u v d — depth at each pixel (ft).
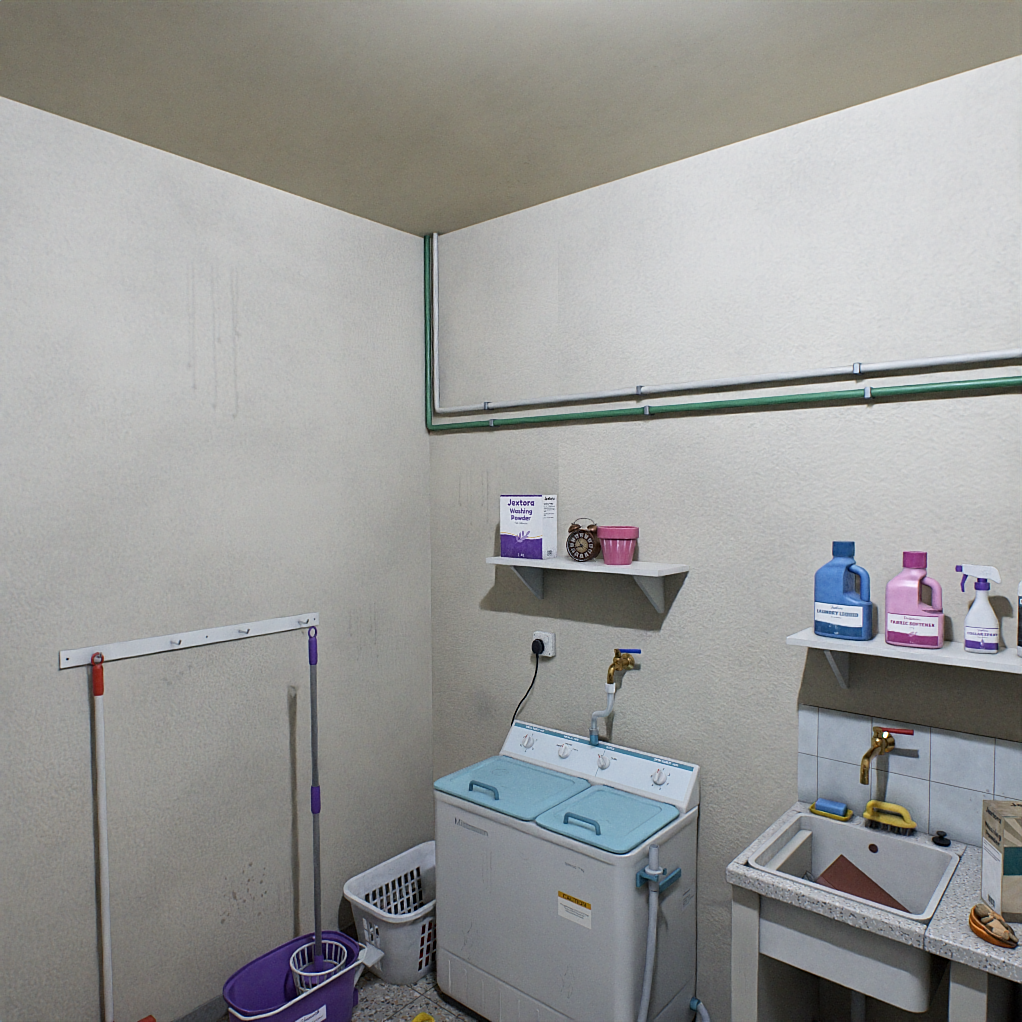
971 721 6.539
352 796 9.873
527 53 6.120
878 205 6.888
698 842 8.269
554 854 7.499
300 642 9.220
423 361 10.698
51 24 5.666
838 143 7.094
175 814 8.055
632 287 8.584
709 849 8.187
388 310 10.188
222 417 8.387
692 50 6.088
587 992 7.289
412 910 10.238
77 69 6.283
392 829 10.414
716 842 8.131
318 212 9.300
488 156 8.031
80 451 7.270
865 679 7.095
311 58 6.166
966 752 6.548
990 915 5.232
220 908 8.470
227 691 8.493
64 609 7.186
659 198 8.326
